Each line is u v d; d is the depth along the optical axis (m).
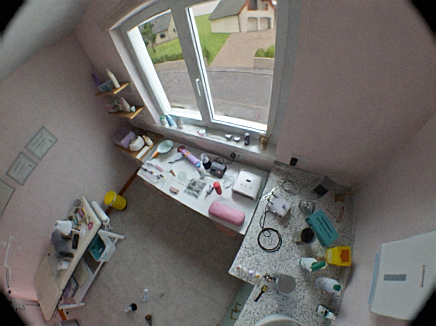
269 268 0.680
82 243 1.072
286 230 0.797
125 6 0.462
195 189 1.229
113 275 1.378
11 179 0.619
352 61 0.338
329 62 0.398
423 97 0.201
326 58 0.393
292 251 0.711
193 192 1.234
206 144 1.399
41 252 0.919
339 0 0.205
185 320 1.031
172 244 1.620
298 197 0.911
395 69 0.239
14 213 0.637
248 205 1.064
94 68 1.202
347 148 0.633
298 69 0.495
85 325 0.824
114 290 1.244
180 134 1.472
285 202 0.845
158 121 1.577
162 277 1.366
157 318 1.043
